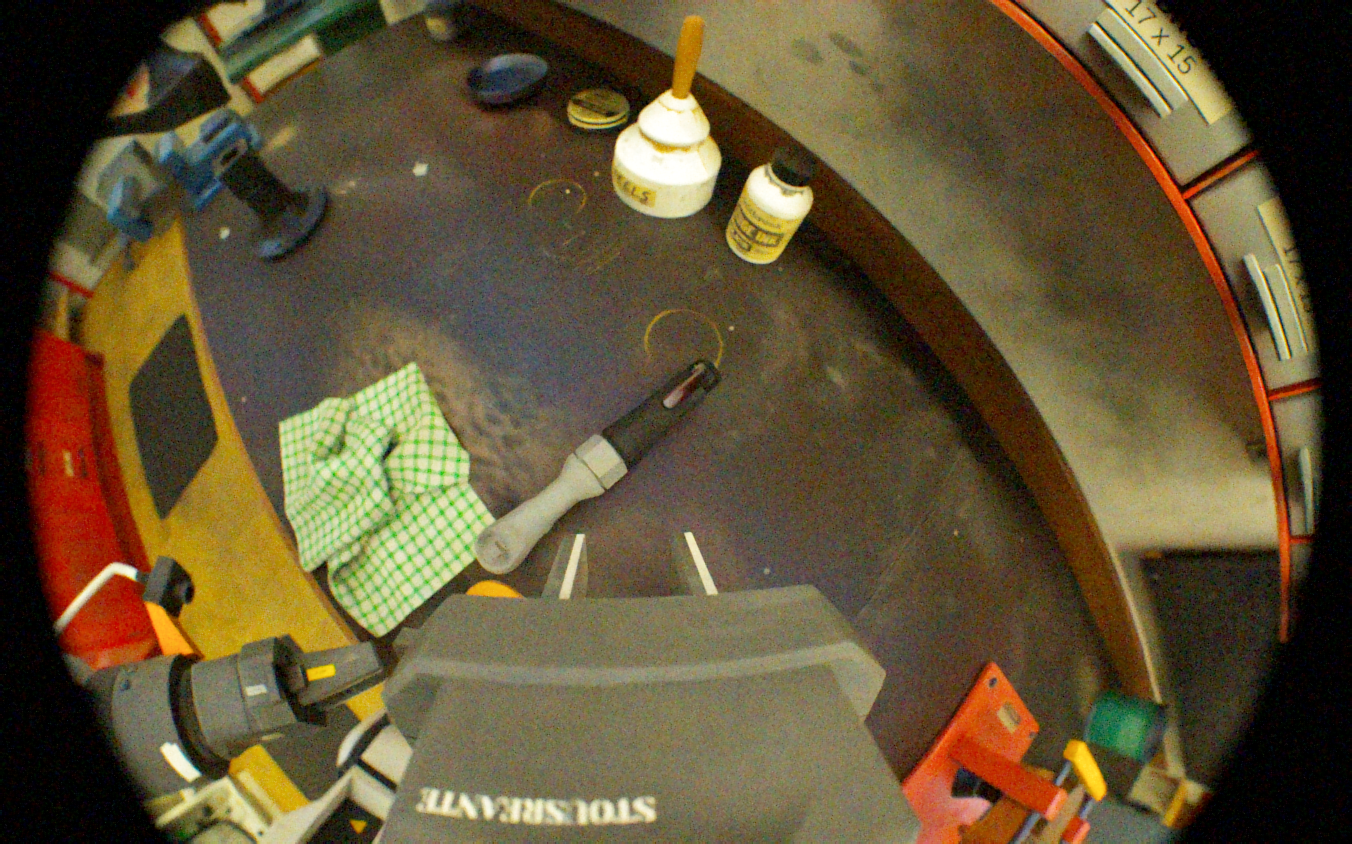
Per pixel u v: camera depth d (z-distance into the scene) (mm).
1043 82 144
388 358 308
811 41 249
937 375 400
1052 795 170
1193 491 197
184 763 70
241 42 324
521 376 326
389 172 344
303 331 296
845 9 203
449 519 292
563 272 350
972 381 381
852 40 224
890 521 354
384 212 334
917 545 355
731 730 54
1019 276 272
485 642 67
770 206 301
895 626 335
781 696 60
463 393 314
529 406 322
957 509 371
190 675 106
